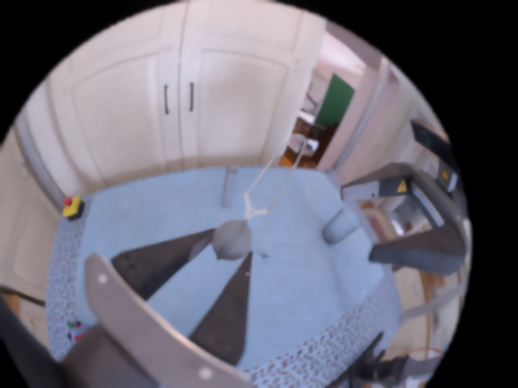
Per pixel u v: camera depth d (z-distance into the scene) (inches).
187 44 6.02
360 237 18.54
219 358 3.05
